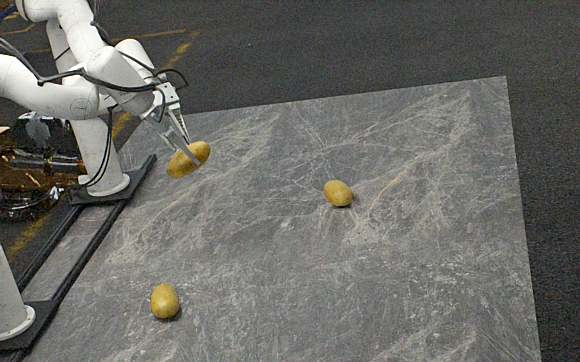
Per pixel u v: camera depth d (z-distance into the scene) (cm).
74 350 193.9
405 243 206.5
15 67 180.4
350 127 272.9
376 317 183.1
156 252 226.2
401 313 182.6
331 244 212.7
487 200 216.8
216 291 204.0
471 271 191.1
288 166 256.6
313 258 208.6
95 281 219.1
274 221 228.6
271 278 204.4
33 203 476.6
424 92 286.4
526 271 187.2
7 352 198.4
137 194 259.7
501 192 219.0
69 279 218.3
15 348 194.7
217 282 207.5
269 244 218.5
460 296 183.8
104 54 183.9
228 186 252.5
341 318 185.1
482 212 212.2
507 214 209.2
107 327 199.5
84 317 205.2
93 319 203.7
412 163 242.7
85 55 208.6
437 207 218.6
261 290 200.7
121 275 219.2
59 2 222.2
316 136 271.9
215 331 189.9
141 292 210.1
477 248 198.7
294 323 186.8
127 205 254.4
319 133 273.5
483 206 214.6
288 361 175.8
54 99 179.4
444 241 204.0
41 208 475.9
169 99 209.5
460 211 214.7
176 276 213.6
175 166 200.4
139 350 189.1
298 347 179.2
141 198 256.7
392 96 288.7
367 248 207.9
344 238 214.0
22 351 194.5
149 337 192.7
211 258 218.0
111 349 191.5
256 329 187.6
